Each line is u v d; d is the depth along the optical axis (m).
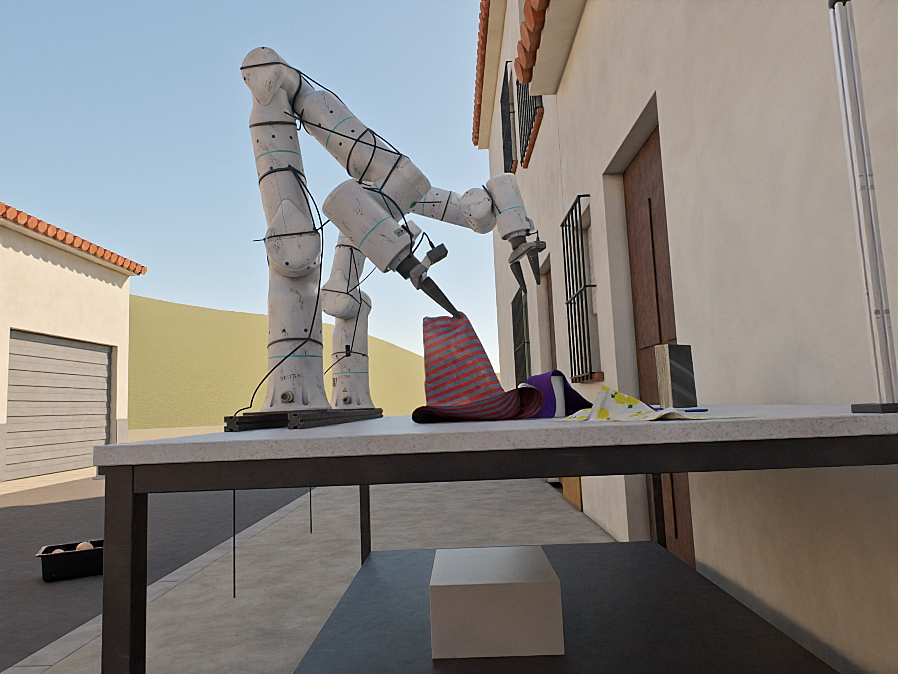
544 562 1.620
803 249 1.553
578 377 4.094
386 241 1.220
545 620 1.439
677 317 2.441
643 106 2.744
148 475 0.765
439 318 1.277
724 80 1.947
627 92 2.972
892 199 1.235
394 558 2.413
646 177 3.103
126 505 0.761
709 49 2.045
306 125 1.380
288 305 1.337
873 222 0.793
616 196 3.504
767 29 1.678
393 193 1.308
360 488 2.553
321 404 1.337
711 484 2.181
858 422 0.736
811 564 1.577
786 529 1.691
